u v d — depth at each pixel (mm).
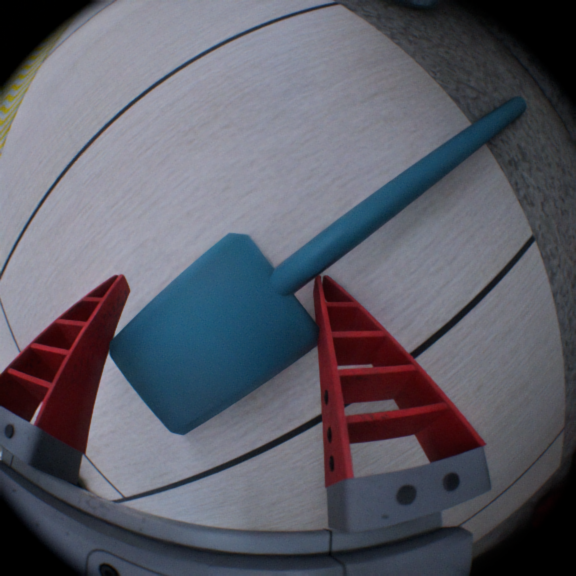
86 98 102
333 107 101
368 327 81
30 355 61
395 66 96
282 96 101
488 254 104
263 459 117
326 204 105
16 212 110
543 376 108
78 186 108
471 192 102
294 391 113
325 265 79
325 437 65
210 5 94
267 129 103
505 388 110
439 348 109
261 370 79
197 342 79
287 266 78
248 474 118
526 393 110
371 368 64
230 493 120
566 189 97
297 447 116
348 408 113
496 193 101
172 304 78
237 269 77
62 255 111
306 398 113
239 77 100
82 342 68
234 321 78
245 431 116
